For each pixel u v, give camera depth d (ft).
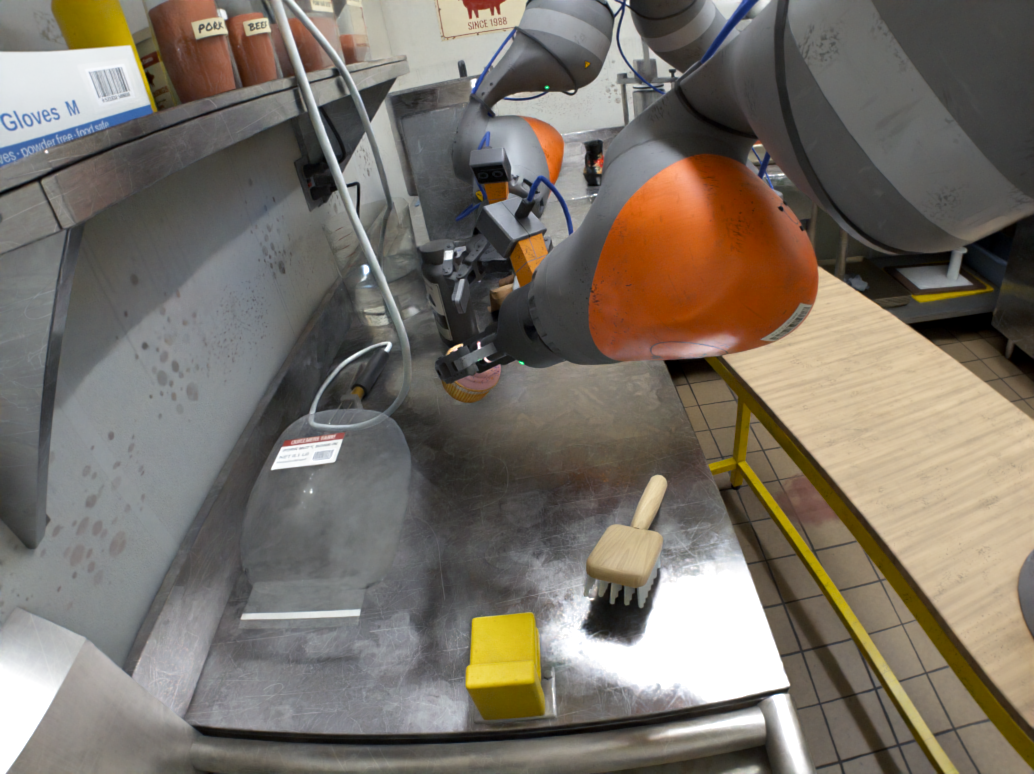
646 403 2.766
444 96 3.876
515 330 1.482
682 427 2.572
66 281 0.863
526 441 2.682
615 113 7.414
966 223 0.528
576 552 2.089
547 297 1.283
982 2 0.362
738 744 1.384
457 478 2.546
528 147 2.381
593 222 1.104
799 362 2.783
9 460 1.084
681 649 1.680
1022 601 1.421
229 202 2.699
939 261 7.991
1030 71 0.364
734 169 0.964
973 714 3.365
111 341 1.775
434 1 6.495
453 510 2.381
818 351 2.833
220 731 1.654
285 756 1.517
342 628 1.953
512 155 2.346
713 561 1.937
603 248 1.070
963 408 2.248
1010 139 0.408
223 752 1.533
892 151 0.501
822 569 4.422
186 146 1.030
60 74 0.955
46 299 0.852
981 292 7.038
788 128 0.593
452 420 2.920
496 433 2.771
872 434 2.253
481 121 2.397
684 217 0.927
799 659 4.210
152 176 0.916
